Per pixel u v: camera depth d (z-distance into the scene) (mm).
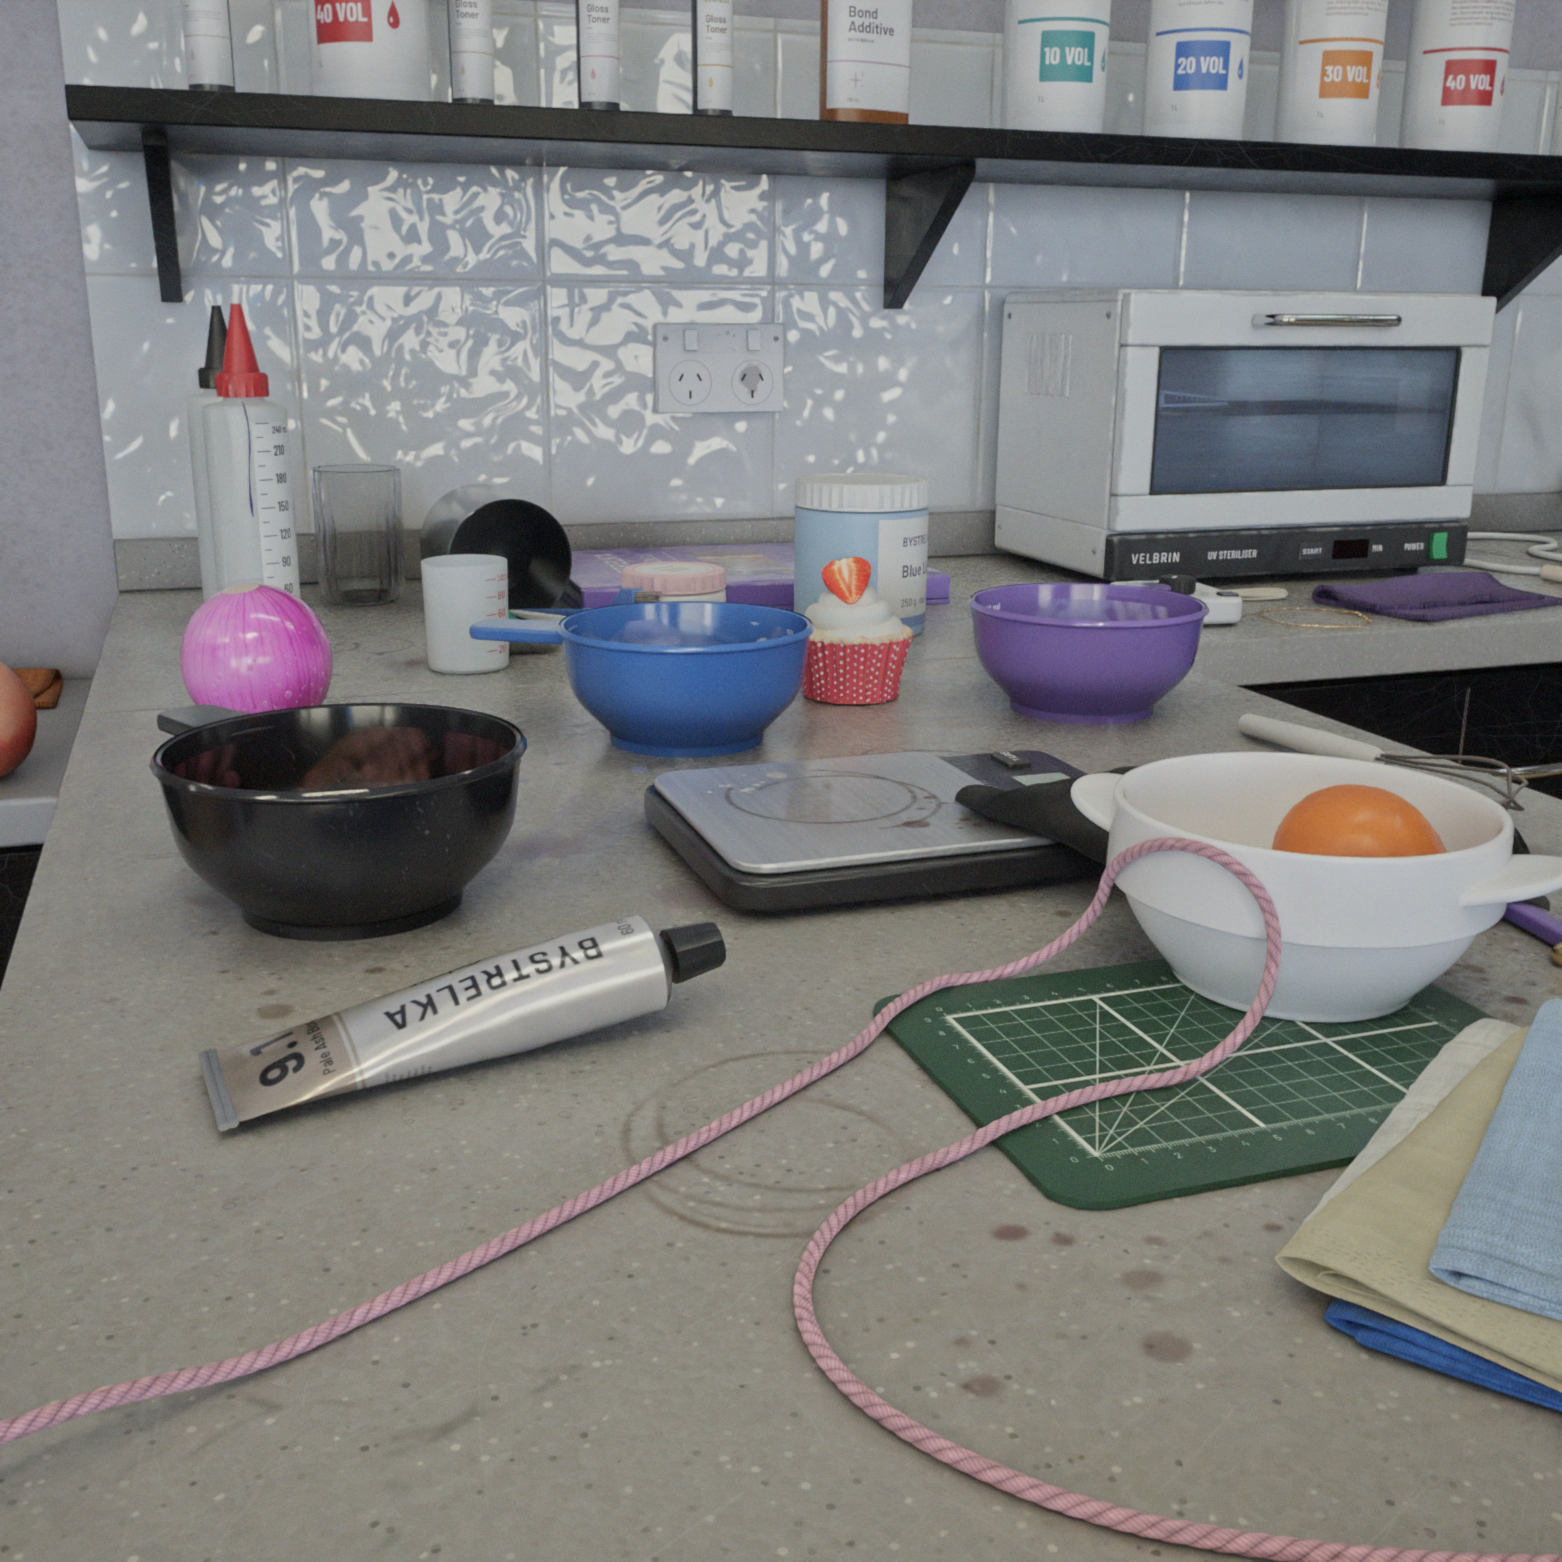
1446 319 1333
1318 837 483
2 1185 400
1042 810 604
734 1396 323
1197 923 477
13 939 989
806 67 1352
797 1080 449
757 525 1430
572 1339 341
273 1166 410
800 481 1093
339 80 1103
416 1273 364
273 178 1245
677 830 635
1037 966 540
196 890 608
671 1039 484
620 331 1360
